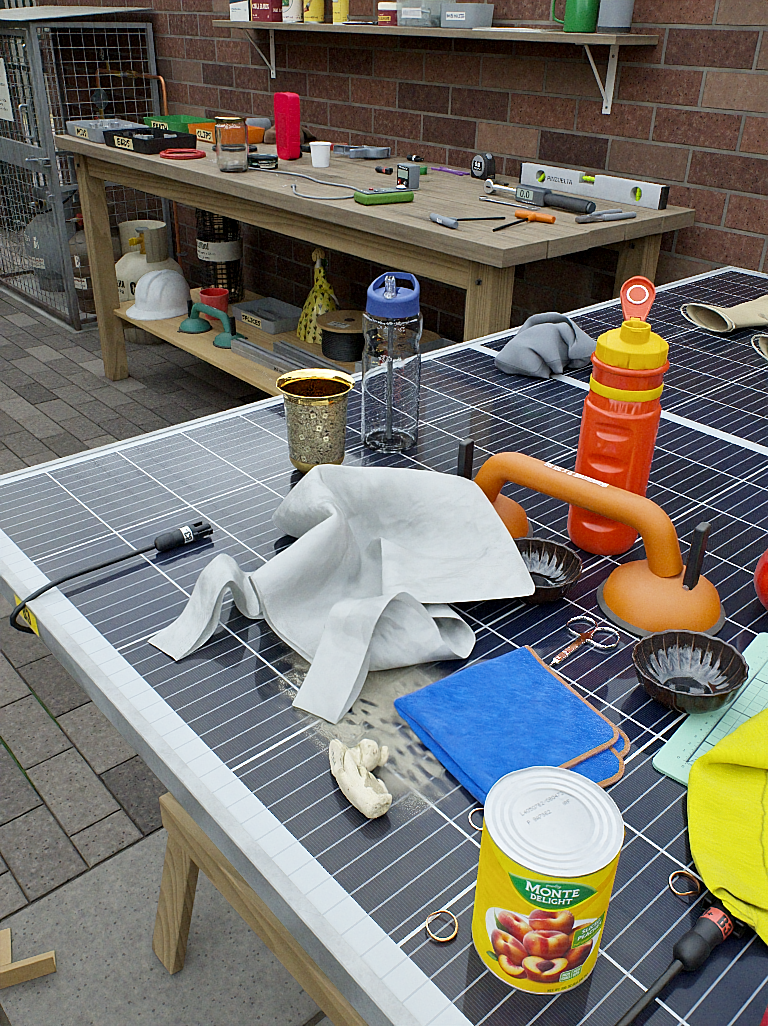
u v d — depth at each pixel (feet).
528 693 2.330
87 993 4.278
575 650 2.526
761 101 6.386
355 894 1.823
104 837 5.083
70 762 5.581
